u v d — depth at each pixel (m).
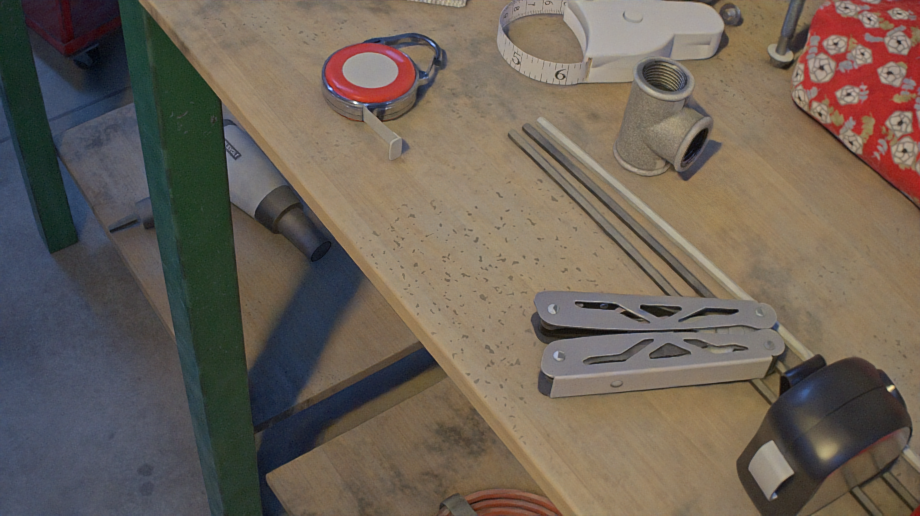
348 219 0.470
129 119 1.541
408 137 0.503
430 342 0.433
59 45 1.808
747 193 0.484
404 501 1.158
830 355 0.424
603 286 0.448
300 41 0.548
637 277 0.451
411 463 1.189
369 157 0.495
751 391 0.413
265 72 0.532
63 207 1.568
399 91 0.502
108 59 1.920
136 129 1.527
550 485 0.390
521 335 0.431
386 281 0.449
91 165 1.481
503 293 0.445
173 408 1.452
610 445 0.398
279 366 1.271
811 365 0.360
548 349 0.408
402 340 1.296
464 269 0.453
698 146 0.476
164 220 0.841
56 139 1.515
